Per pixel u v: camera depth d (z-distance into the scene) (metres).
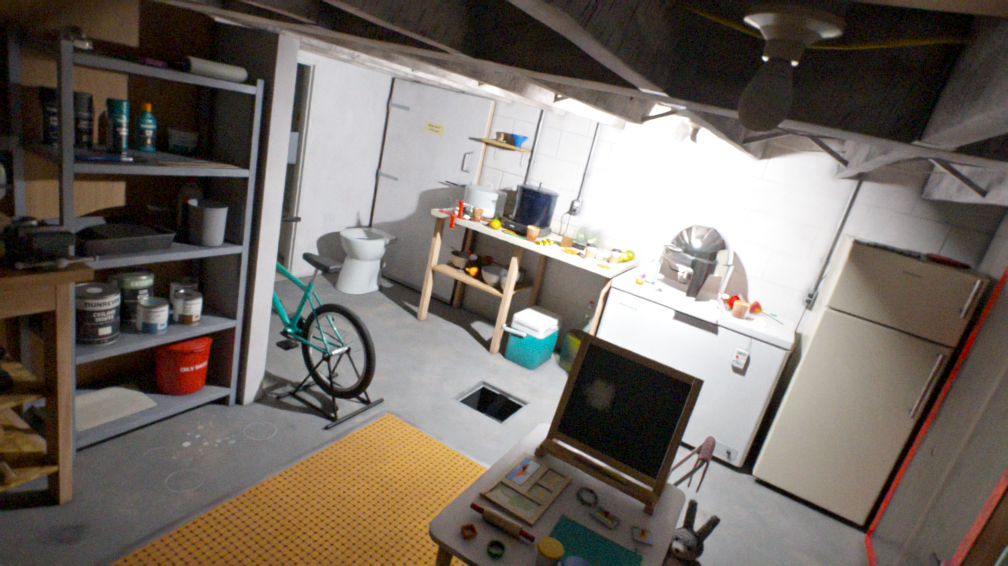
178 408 2.348
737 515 2.696
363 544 1.988
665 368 1.830
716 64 0.981
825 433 2.801
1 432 1.830
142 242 2.018
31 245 1.432
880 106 0.873
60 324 1.666
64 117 1.649
